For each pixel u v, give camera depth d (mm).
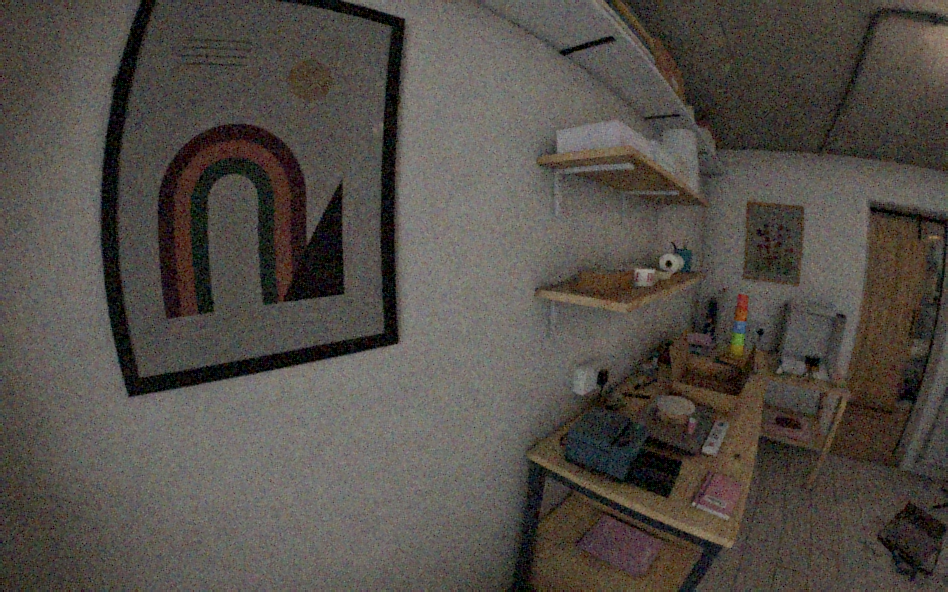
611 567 793
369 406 550
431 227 586
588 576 813
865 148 1041
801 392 1764
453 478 721
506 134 674
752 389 1124
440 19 507
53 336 184
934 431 725
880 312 1776
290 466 454
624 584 717
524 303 795
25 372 145
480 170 642
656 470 686
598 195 974
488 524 854
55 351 186
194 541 323
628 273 801
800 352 1758
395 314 543
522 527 997
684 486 673
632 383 1309
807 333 1709
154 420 298
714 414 933
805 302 1728
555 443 930
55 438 173
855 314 1406
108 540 207
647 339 1499
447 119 568
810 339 1691
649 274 867
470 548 818
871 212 1772
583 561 836
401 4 446
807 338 1711
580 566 836
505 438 830
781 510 1230
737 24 642
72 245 199
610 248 1072
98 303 236
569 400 1032
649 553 797
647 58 733
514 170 707
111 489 233
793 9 444
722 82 1069
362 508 558
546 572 954
